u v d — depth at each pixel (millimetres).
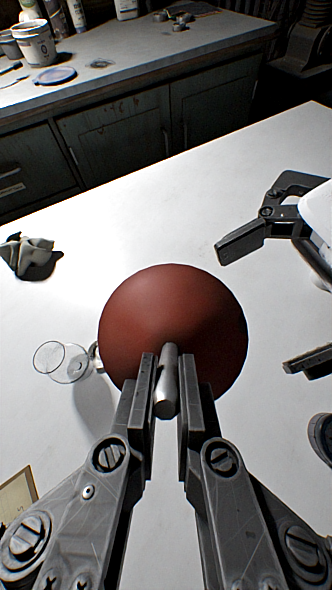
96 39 842
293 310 448
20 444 371
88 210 648
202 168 705
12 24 880
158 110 802
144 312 150
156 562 292
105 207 649
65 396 402
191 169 707
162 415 74
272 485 321
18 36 666
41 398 404
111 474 55
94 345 438
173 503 319
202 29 799
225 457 61
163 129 849
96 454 61
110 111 734
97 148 799
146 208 633
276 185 170
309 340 417
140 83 731
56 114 686
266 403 372
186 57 717
